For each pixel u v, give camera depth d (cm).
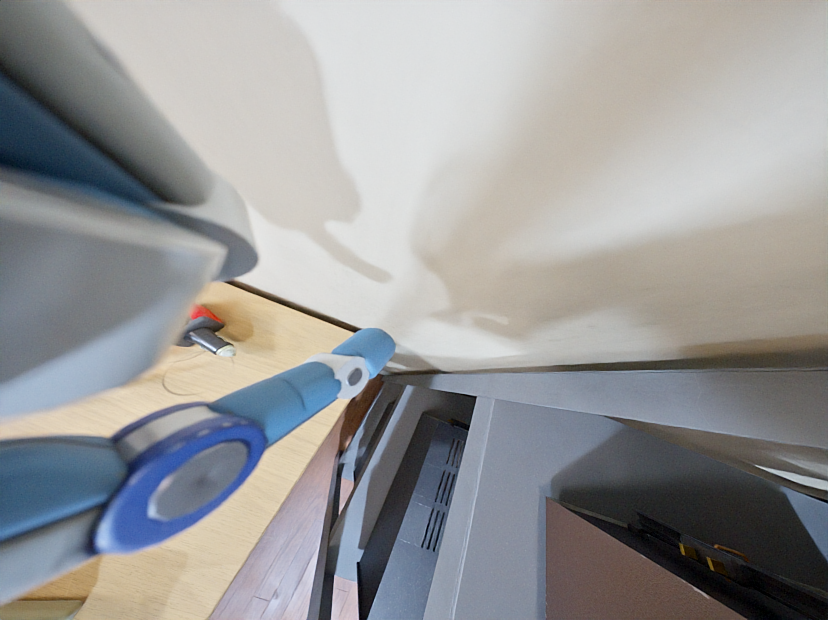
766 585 11.1
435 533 31.9
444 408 53.8
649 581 10.8
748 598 11.3
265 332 27.4
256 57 6.1
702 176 5.2
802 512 24.2
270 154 9.0
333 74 5.9
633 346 12.7
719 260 6.8
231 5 5.3
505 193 7.2
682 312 9.2
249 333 26.8
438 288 14.3
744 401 8.4
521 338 16.9
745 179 5.0
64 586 14.3
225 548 16.9
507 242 9.0
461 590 13.6
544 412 22.6
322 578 30.0
